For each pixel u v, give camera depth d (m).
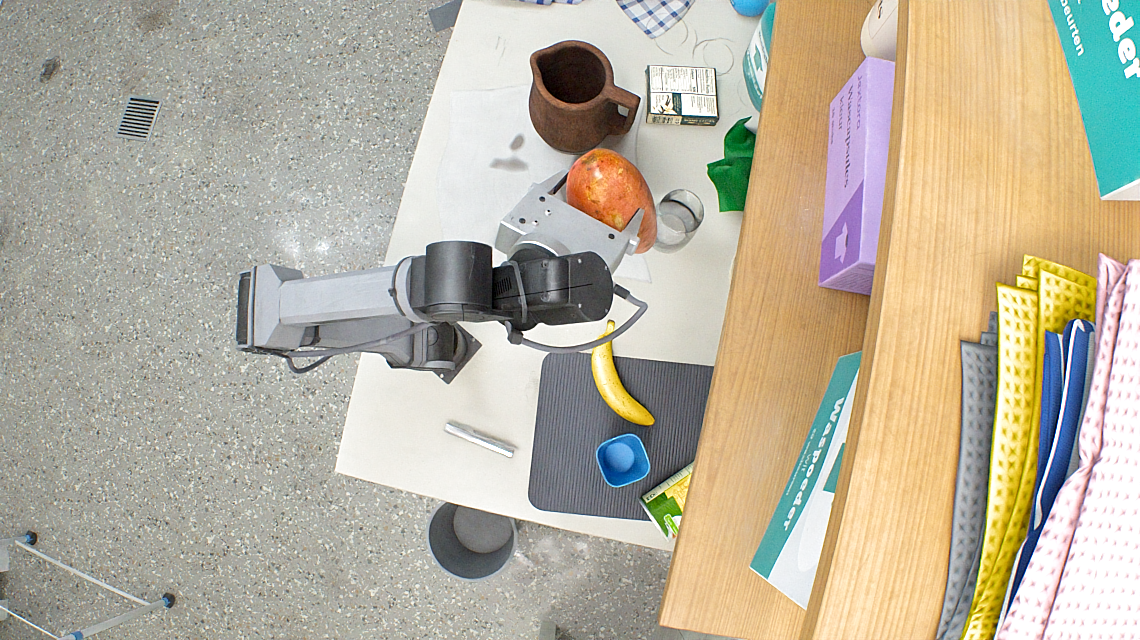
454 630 1.953
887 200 0.307
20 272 2.070
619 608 1.965
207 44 2.170
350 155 2.120
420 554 1.979
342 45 2.167
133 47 2.172
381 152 2.121
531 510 1.119
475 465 1.127
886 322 0.289
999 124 0.301
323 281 0.690
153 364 2.037
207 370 2.037
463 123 1.194
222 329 2.052
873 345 0.292
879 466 0.282
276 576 1.964
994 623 0.238
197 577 1.958
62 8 2.199
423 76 2.153
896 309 0.290
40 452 1.996
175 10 2.189
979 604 0.241
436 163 1.186
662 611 0.621
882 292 0.294
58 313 2.054
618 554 1.985
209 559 1.966
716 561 0.626
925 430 0.283
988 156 0.299
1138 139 0.261
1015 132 0.301
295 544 1.977
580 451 1.128
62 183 2.109
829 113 0.678
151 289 2.066
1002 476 0.252
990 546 0.249
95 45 2.175
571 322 0.654
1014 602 0.211
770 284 0.657
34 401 2.016
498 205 1.177
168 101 2.144
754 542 0.628
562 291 0.618
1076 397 0.233
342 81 2.151
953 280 0.291
